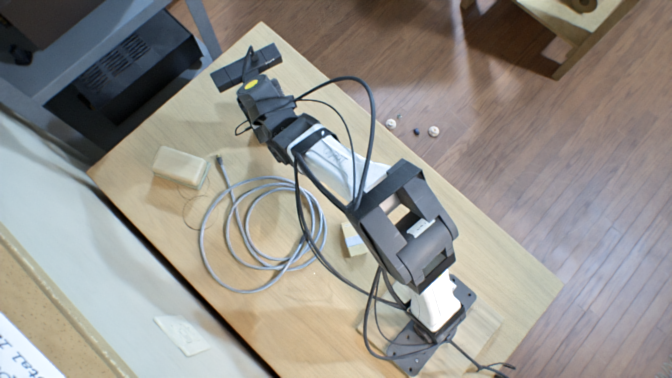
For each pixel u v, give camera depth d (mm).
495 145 1854
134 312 556
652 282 1722
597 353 1647
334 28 1981
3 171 589
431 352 831
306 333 860
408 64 1943
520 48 1981
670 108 1923
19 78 887
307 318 867
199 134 961
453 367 834
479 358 856
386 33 1981
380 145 966
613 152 1861
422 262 520
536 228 1766
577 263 1733
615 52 1990
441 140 1854
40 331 326
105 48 933
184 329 643
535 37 1998
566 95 1925
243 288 879
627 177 1833
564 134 1877
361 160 555
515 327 873
